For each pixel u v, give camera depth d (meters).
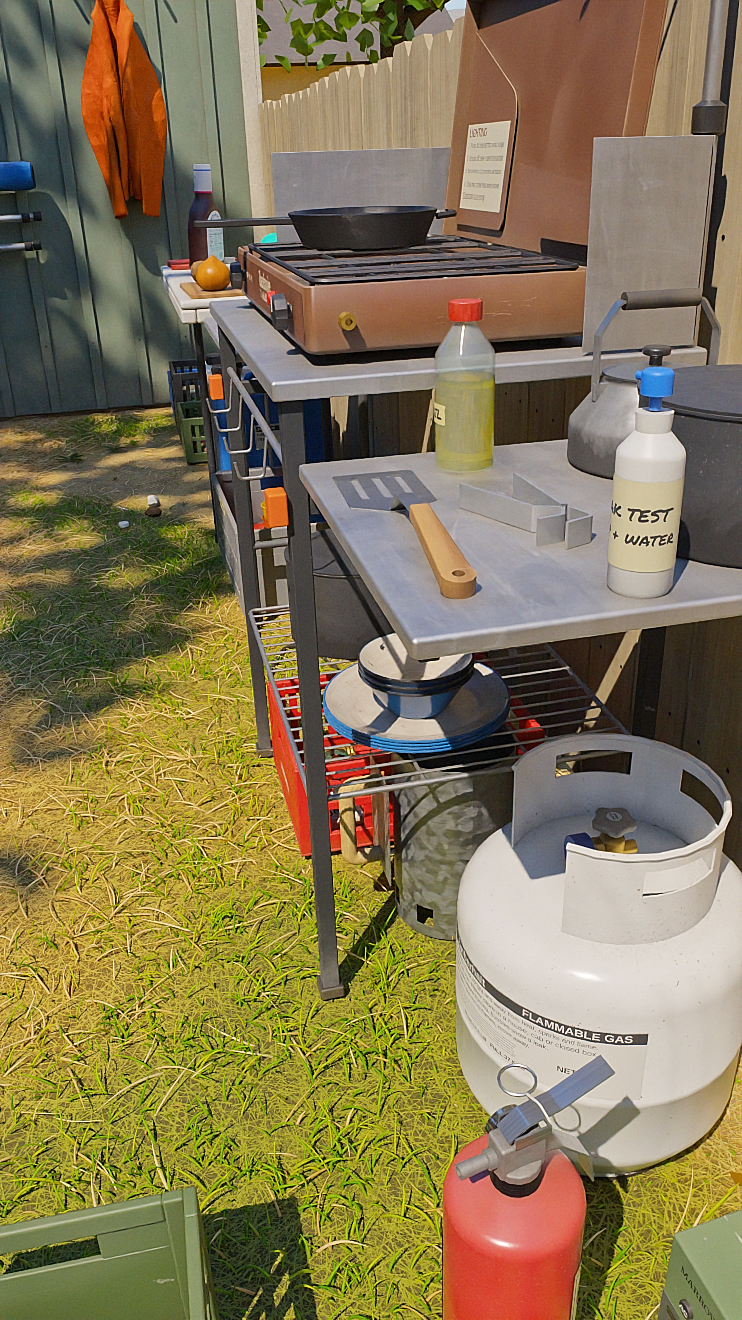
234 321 1.318
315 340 0.992
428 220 1.302
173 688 2.117
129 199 4.171
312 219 1.269
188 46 3.980
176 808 1.728
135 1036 1.274
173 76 4.014
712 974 0.924
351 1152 1.118
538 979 0.935
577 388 1.507
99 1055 1.248
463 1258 0.732
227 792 1.768
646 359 1.029
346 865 1.575
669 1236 1.017
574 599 0.670
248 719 1.992
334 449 3.497
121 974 1.374
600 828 0.990
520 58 1.262
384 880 1.541
